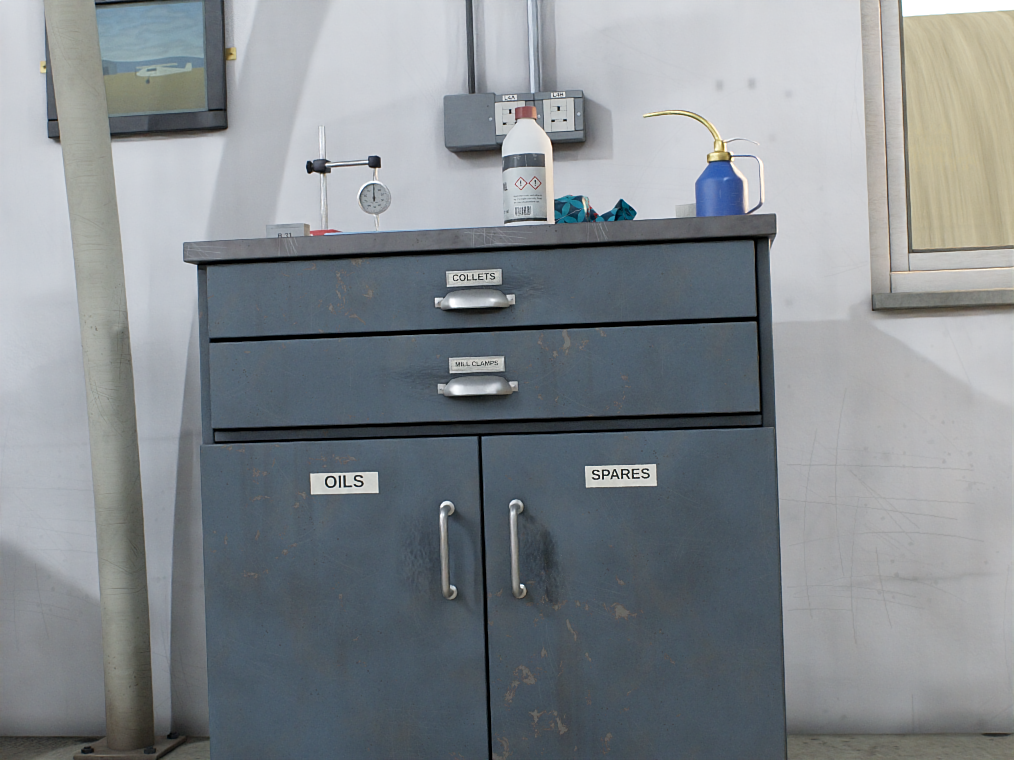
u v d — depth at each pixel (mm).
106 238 2738
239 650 2235
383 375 2209
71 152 2704
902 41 2835
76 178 2710
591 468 2167
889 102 2836
